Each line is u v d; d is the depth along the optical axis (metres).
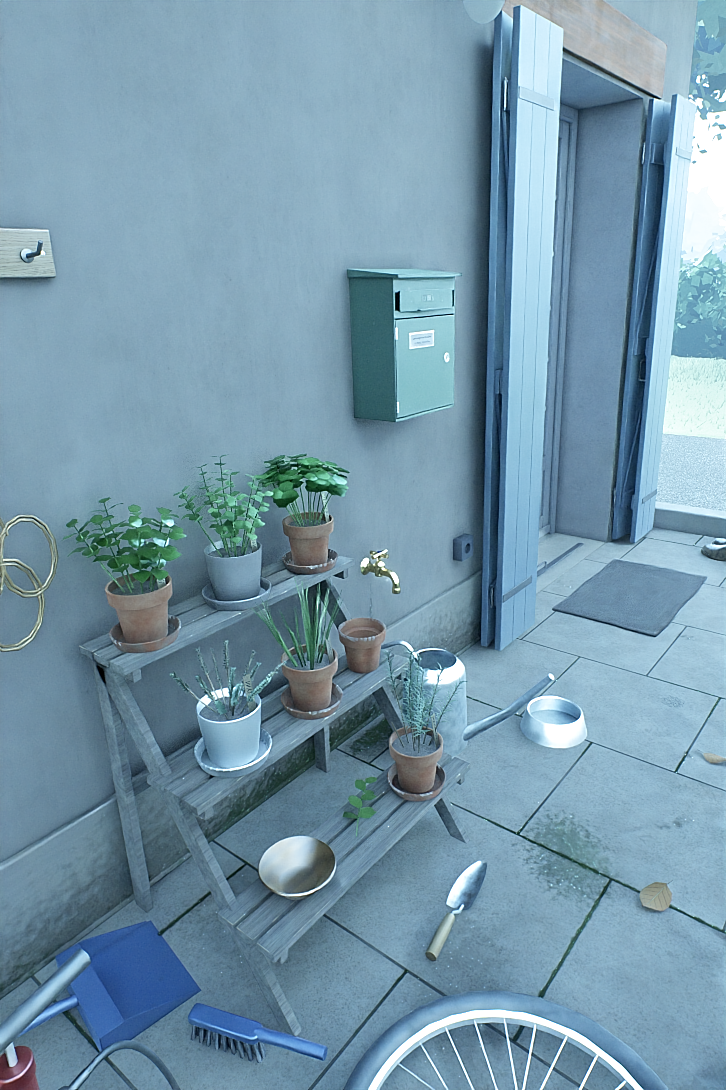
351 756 2.221
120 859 1.665
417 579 2.484
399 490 2.302
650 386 3.567
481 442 2.658
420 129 2.056
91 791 1.587
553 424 3.881
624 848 1.821
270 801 2.038
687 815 1.924
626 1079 1.240
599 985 1.469
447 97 2.126
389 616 2.389
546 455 3.883
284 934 1.355
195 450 1.639
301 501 1.949
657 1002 1.430
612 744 2.230
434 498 2.475
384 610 2.360
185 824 1.432
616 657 2.742
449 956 1.546
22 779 1.451
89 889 1.611
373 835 1.592
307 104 1.712
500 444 2.588
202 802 1.358
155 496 1.577
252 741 1.439
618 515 3.851
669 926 1.597
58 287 1.326
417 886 1.730
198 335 1.588
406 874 1.766
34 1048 1.389
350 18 1.769
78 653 1.498
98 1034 1.354
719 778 2.060
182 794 1.384
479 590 2.827
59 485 1.398
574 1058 1.333
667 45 3.342
